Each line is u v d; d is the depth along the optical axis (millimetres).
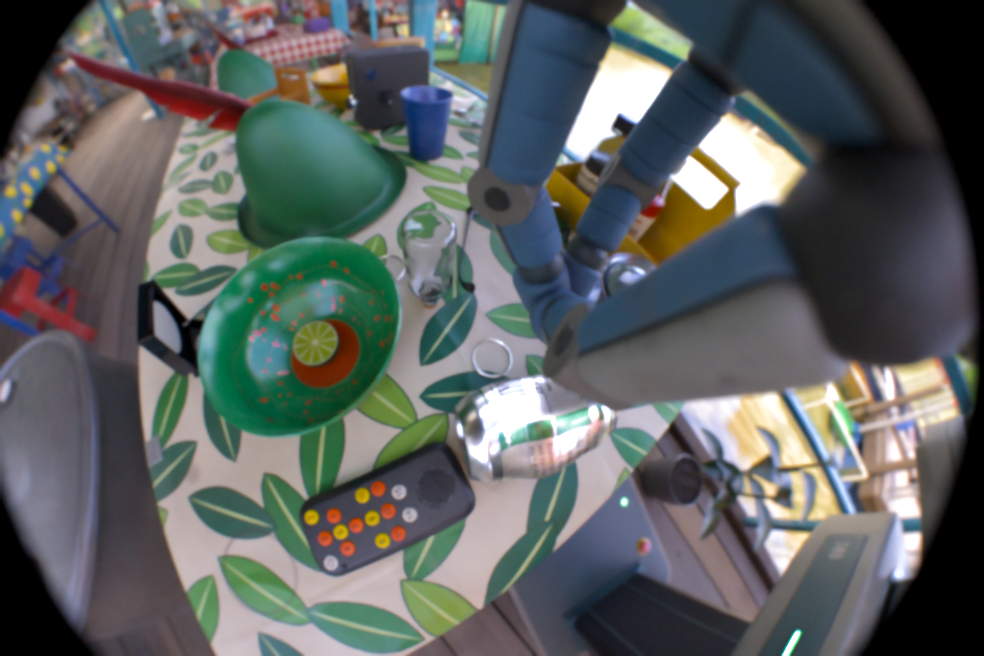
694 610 308
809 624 65
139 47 1116
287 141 197
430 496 168
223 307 161
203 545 128
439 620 139
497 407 167
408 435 201
